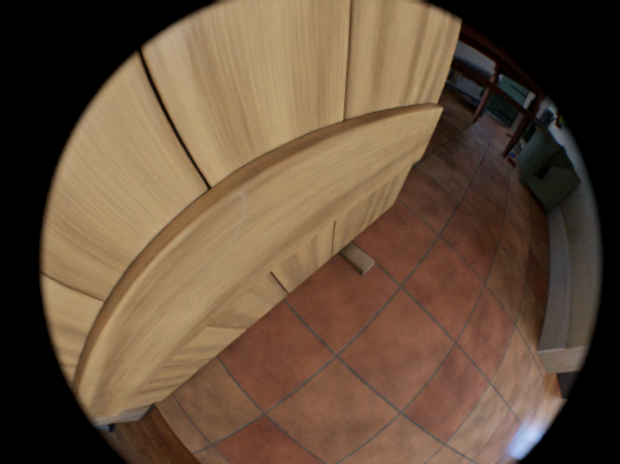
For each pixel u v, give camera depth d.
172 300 0.115
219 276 0.145
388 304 0.417
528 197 0.633
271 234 0.161
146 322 0.100
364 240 0.481
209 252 0.117
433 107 0.178
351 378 0.353
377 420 0.308
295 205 0.155
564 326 0.212
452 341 0.373
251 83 0.064
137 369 0.114
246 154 0.104
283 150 0.114
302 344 0.384
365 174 0.200
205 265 0.123
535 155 0.481
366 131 0.136
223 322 0.265
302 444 0.285
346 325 0.400
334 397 0.336
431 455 0.239
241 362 0.364
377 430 0.296
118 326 0.074
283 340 0.387
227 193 0.099
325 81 0.090
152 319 0.105
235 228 0.122
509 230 0.512
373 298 0.423
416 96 0.160
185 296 0.125
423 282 0.436
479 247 0.477
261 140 0.104
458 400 0.305
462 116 1.035
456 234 0.494
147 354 0.120
